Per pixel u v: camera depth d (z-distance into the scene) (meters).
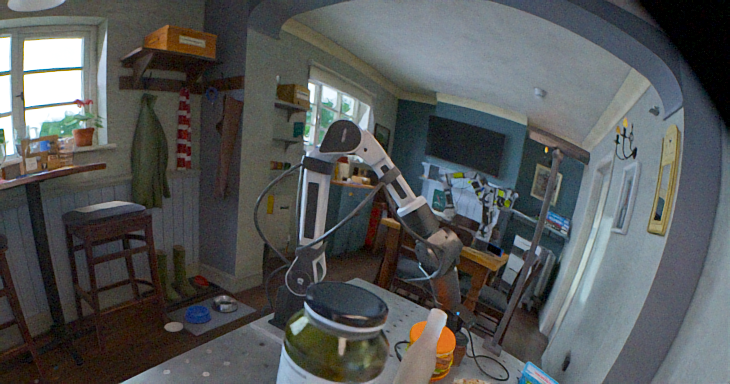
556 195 2.294
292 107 2.163
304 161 0.474
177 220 2.339
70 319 2.144
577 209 2.035
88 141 1.522
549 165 2.175
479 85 1.796
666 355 0.489
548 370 1.797
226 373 0.592
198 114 1.894
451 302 0.526
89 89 1.436
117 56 1.279
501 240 3.107
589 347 1.128
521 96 1.506
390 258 2.025
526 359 2.100
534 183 2.470
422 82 2.431
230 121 1.706
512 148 2.344
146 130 1.655
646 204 0.492
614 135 0.746
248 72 1.486
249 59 1.423
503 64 1.130
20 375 1.680
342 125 0.397
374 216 3.552
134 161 1.778
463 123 2.614
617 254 0.892
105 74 1.326
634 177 0.545
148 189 1.902
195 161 2.130
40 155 1.299
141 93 1.547
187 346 1.941
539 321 2.822
